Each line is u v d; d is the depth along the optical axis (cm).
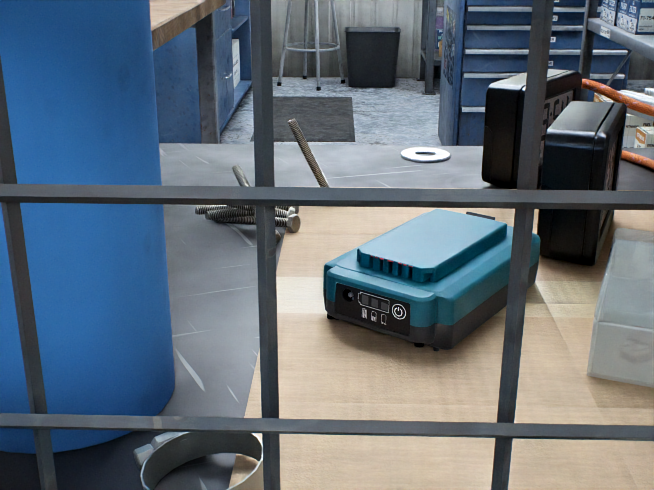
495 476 18.9
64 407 33.2
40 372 18.4
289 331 42.9
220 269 51.5
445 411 35.9
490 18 372.7
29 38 28.2
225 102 438.3
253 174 70.6
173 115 396.6
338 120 491.0
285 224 56.2
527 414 35.7
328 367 39.4
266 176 16.5
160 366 36.0
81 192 16.4
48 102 29.1
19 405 32.9
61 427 18.3
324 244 54.3
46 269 31.1
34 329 18.0
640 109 67.5
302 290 47.6
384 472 32.0
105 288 32.4
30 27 28.1
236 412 36.6
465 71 381.3
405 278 41.2
